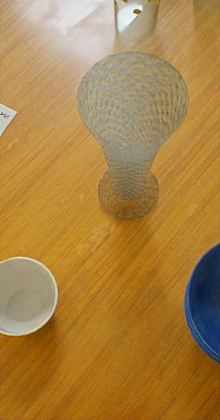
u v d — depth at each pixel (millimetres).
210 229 813
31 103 881
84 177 840
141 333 765
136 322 770
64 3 942
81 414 732
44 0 944
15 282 772
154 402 736
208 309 728
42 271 747
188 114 873
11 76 897
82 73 898
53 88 889
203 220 817
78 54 910
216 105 878
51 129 866
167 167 844
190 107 877
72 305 778
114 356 755
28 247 805
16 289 777
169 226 814
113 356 755
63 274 792
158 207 824
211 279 734
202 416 730
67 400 737
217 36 919
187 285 709
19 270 763
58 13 936
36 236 810
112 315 773
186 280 788
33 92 887
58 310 776
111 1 943
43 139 860
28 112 876
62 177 840
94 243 806
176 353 756
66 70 900
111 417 730
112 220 818
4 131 865
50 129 866
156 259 798
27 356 756
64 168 845
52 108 878
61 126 868
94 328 767
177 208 823
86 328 767
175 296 781
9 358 755
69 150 854
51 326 769
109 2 942
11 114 874
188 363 752
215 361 753
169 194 830
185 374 747
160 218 818
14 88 890
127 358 754
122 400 737
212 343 686
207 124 867
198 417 730
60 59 907
